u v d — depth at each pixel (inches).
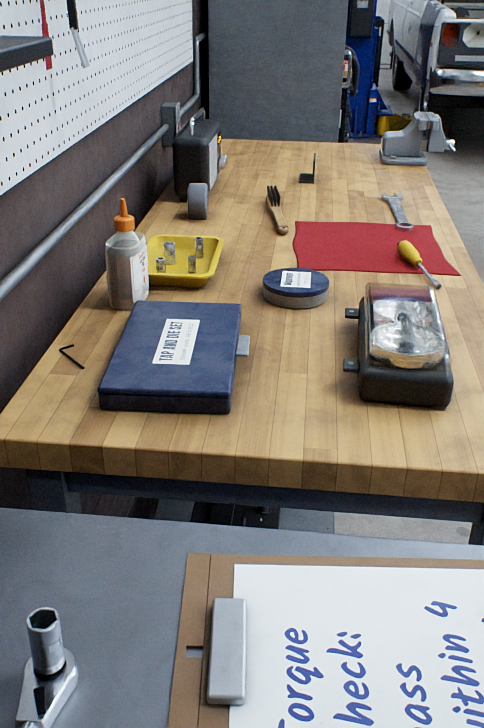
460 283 52.28
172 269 53.63
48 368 40.52
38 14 40.44
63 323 49.53
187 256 56.07
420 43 249.77
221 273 53.39
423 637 24.41
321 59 96.36
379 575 26.86
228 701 21.97
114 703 22.26
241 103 100.03
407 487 33.47
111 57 54.85
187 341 40.75
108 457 34.38
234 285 51.41
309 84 97.99
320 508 36.32
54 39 43.04
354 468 33.26
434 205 69.39
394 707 22.10
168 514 70.78
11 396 41.44
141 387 36.27
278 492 36.10
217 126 72.53
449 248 58.79
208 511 61.11
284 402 37.70
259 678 22.92
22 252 41.78
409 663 23.50
